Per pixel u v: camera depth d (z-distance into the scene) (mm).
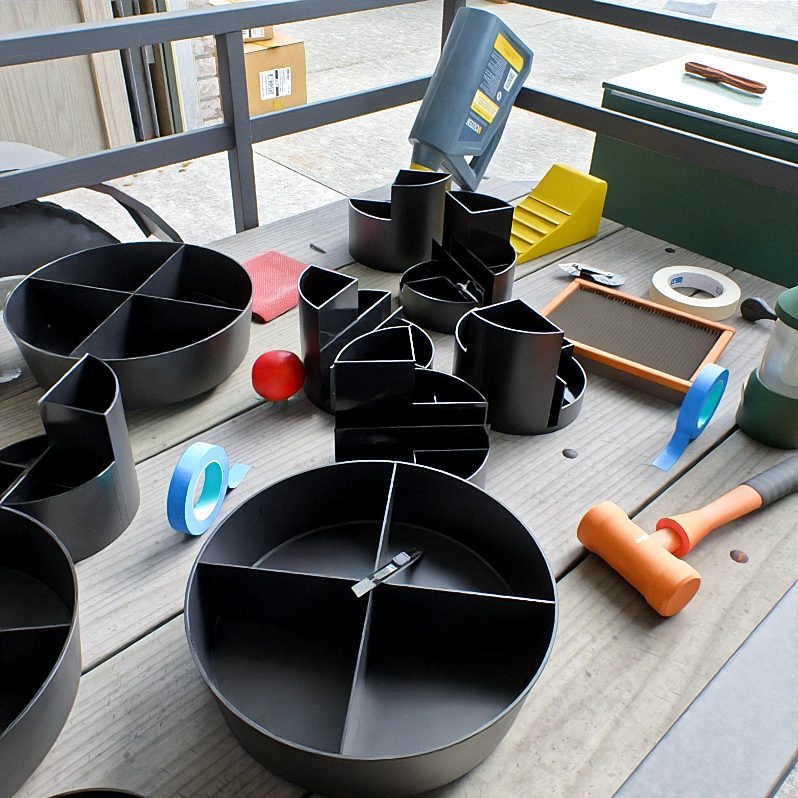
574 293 1133
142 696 638
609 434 922
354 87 3423
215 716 626
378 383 795
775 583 752
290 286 1160
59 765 592
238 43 1168
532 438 911
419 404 815
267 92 3030
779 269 1282
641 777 257
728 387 1005
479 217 1077
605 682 661
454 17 1439
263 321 1091
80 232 1203
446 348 1056
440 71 1320
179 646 675
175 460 862
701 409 877
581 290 1139
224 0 3001
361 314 1021
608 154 1425
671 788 255
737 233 1309
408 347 832
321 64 3694
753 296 1124
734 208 1296
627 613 718
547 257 1278
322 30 4220
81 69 2438
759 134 1217
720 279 1184
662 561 707
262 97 3023
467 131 1357
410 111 3188
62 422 718
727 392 996
